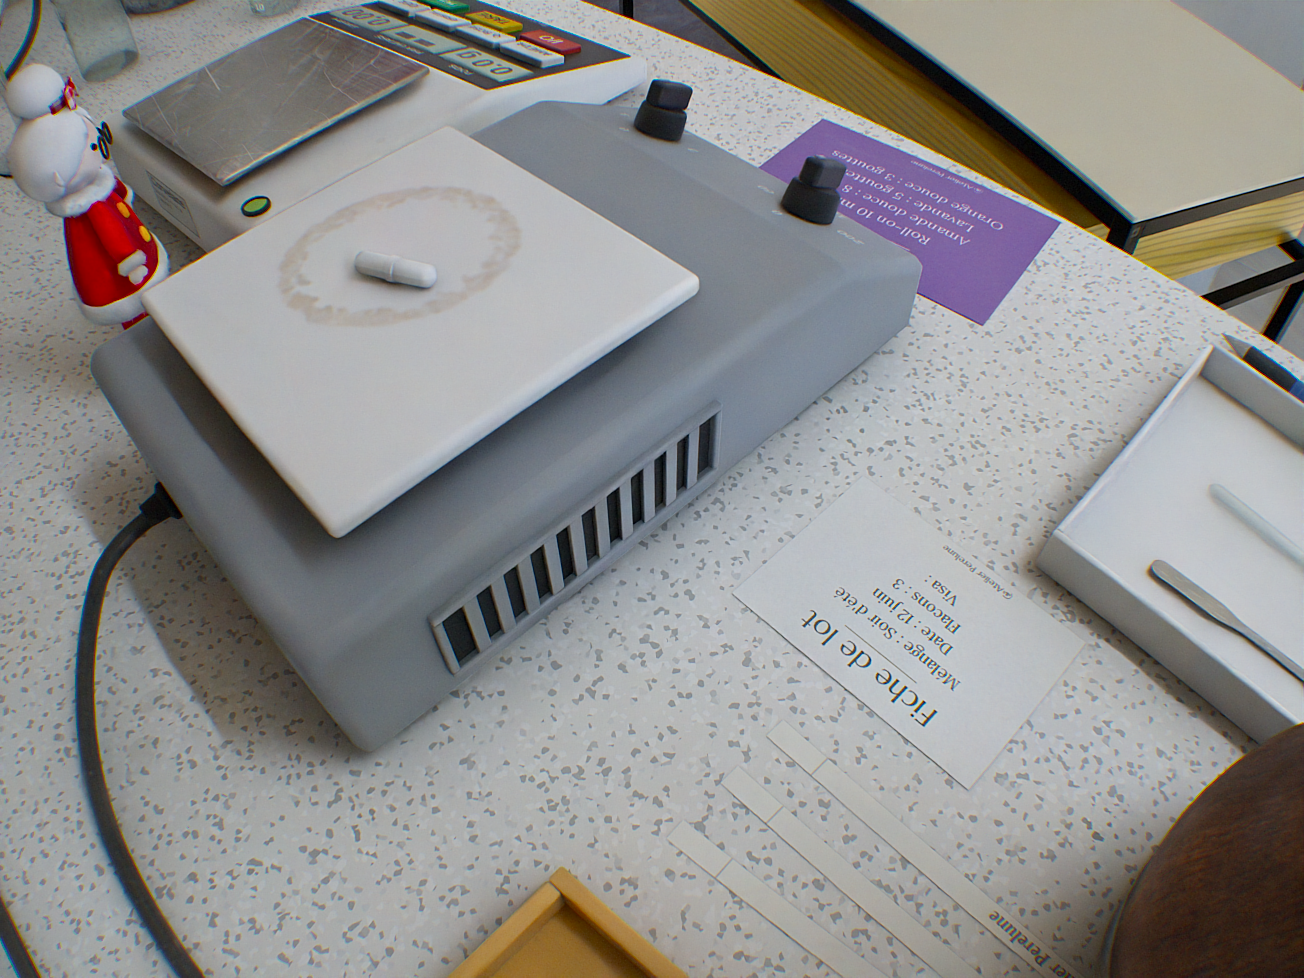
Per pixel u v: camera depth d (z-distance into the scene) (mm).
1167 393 385
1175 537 335
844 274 323
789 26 1076
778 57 1129
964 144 868
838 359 359
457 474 270
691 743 297
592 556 309
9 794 282
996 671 308
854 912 262
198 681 312
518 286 288
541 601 300
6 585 336
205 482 270
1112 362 397
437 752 297
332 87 437
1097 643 313
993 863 269
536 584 293
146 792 286
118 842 267
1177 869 195
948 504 351
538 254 297
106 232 330
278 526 260
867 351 376
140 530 321
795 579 333
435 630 262
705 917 263
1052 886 263
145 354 305
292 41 475
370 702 264
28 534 351
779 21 1092
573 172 359
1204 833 193
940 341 405
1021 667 309
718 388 303
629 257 295
